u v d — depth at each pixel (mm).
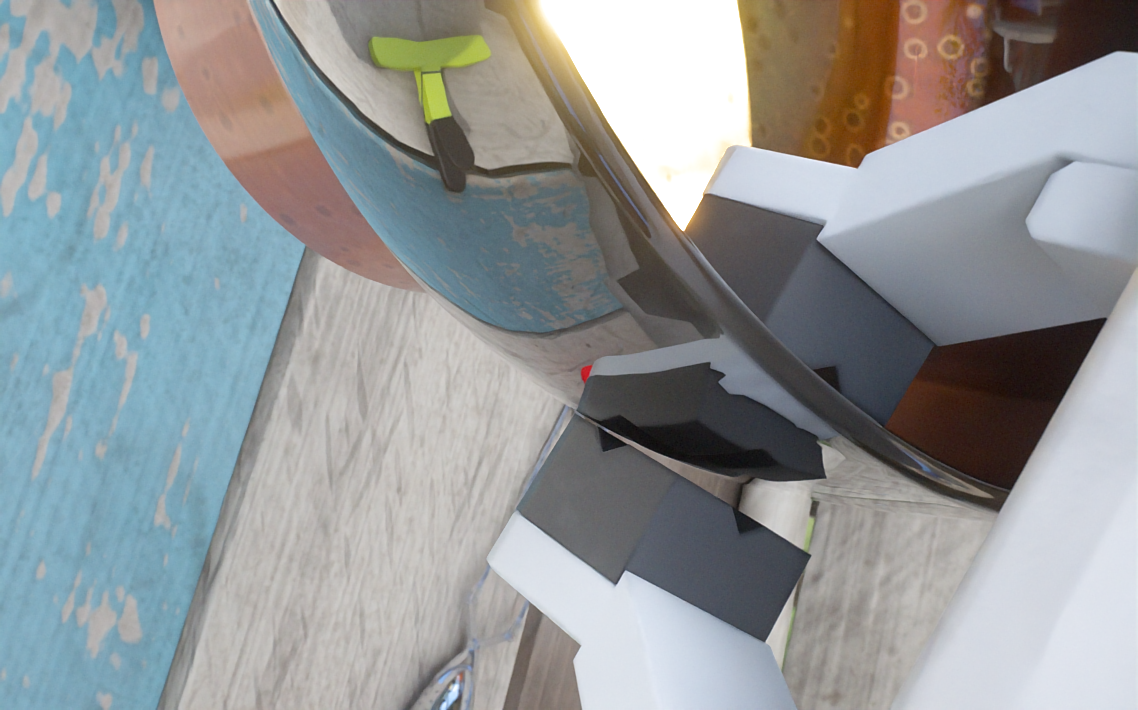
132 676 349
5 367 319
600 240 74
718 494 566
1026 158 82
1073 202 78
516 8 66
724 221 103
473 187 78
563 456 103
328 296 395
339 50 80
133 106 342
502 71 69
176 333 355
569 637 491
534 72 68
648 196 71
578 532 98
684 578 96
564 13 134
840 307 98
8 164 317
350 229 145
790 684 575
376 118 81
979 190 85
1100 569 58
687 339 78
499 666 462
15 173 318
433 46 72
